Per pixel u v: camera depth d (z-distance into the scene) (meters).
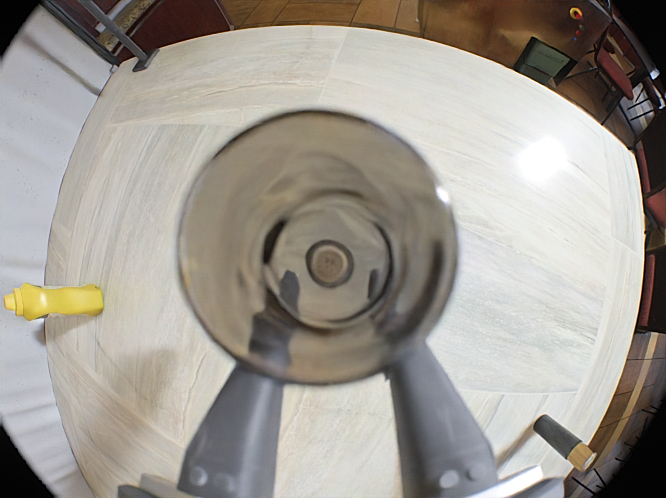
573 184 0.218
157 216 0.291
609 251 0.196
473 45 0.961
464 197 0.241
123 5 0.392
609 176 0.205
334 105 0.274
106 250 0.302
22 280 0.267
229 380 0.059
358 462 0.217
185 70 0.327
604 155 0.209
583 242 0.208
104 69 0.361
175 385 0.259
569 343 0.195
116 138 0.334
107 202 0.315
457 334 0.224
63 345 0.308
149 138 0.315
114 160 0.326
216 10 0.841
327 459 0.222
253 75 0.299
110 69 0.373
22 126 0.190
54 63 0.200
